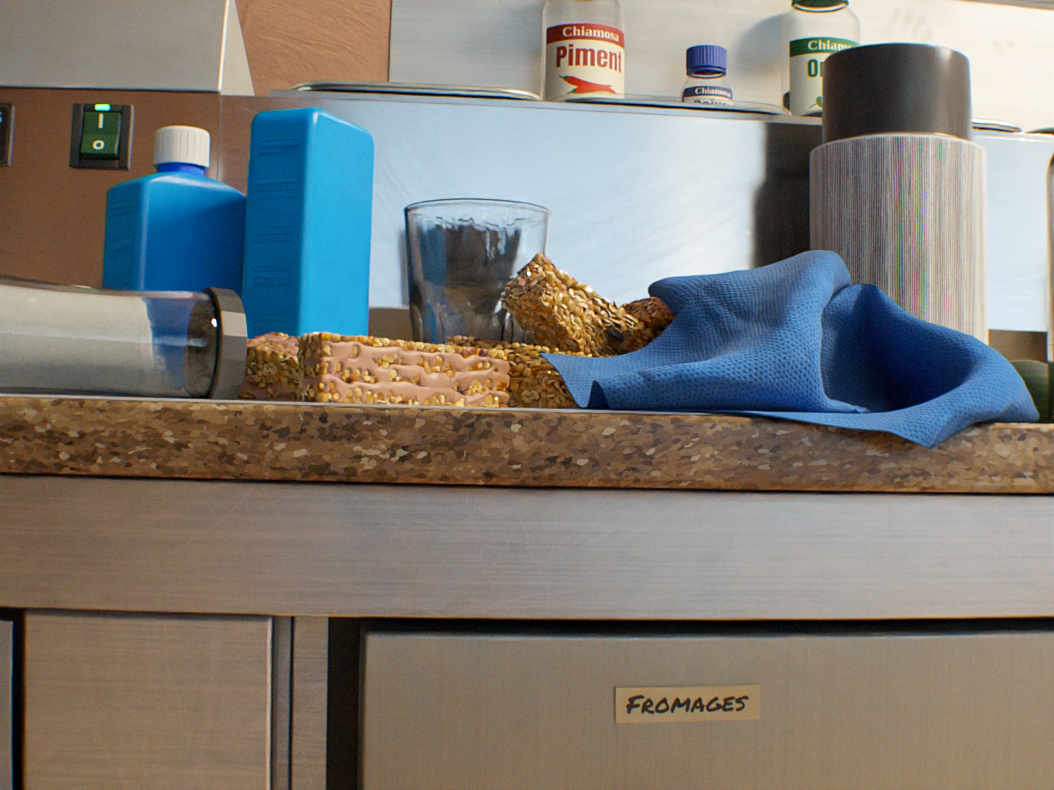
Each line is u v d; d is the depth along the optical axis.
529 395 0.703
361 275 0.867
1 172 0.925
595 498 0.631
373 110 0.957
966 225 0.875
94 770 0.595
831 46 1.397
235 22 1.033
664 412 0.621
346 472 0.589
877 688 0.637
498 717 0.616
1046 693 0.647
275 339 0.773
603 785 0.619
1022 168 1.012
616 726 0.622
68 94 0.933
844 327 0.721
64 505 0.602
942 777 0.638
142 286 0.842
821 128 0.995
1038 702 0.646
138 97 0.939
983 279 0.888
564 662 0.621
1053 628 0.652
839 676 0.635
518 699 0.617
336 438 0.590
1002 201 1.009
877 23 1.501
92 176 0.932
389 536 0.619
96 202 0.931
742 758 0.628
